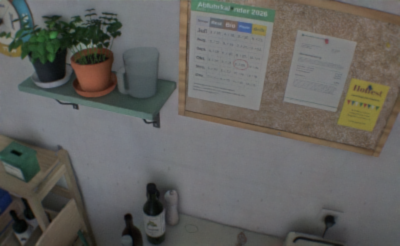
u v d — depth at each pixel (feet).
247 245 3.982
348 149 2.999
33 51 2.706
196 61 2.957
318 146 3.147
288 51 2.650
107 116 3.752
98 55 2.984
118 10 2.920
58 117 4.032
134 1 2.824
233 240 4.039
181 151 3.724
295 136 3.098
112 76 3.152
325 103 2.812
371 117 2.745
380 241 3.668
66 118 3.995
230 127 3.330
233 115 3.186
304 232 3.942
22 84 3.069
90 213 5.185
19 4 3.161
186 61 2.989
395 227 3.464
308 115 2.940
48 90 2.990
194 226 4.196
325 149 3.142
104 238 5.565
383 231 3.555
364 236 3.692
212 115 3.259
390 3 2.191
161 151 3.819
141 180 4.246
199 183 3.949
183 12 2.705
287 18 2.492
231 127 3.326
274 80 2.843
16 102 4.137
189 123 3.455
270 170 3.506
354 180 3.252
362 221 3.556
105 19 2.872
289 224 3.929
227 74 2.943
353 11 2.280
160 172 4.041
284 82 2.825
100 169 4.383
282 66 2.744
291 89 2.838
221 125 3.348
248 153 3.457
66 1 3.011
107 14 2.841
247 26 2.631
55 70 2.982
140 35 3.012
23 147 3.929
